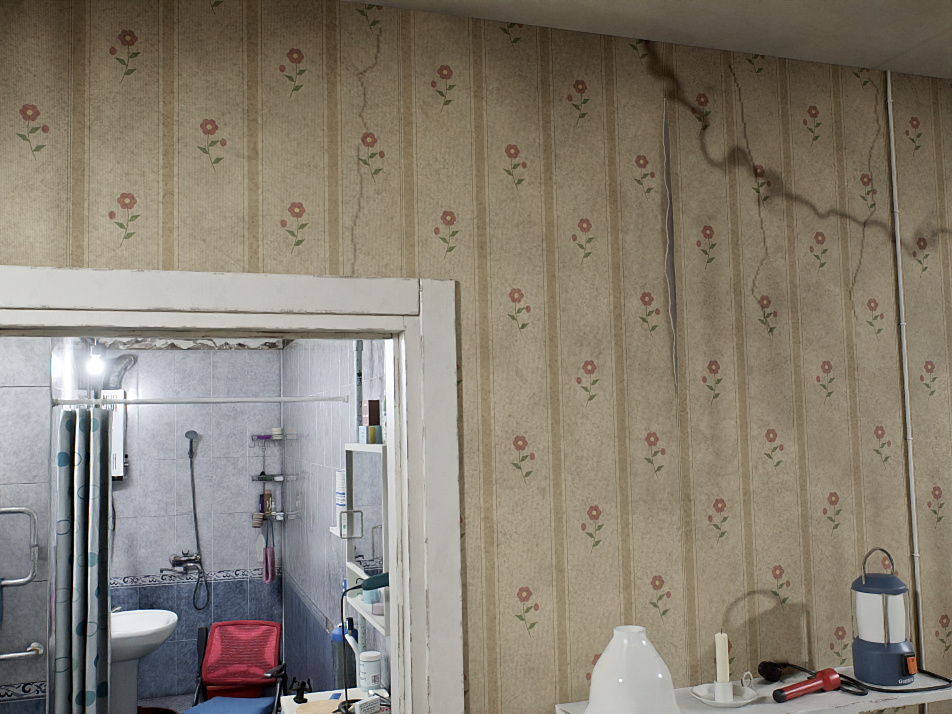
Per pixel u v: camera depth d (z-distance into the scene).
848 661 1.801
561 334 1.655
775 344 1.803
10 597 3.702
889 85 1.938
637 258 1.717
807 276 1.840
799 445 1.803
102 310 1.408
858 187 1.899
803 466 1.802
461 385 1.586
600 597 1.640
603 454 1.663
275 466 6.767
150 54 1.460
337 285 1.518
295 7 1.542
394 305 1.547
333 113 1.549
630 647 1.509
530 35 1.681
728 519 1.738
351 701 3.203
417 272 1.576
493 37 1.657
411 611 1.528
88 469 3.960
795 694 1.585
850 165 1.897
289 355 6.397
